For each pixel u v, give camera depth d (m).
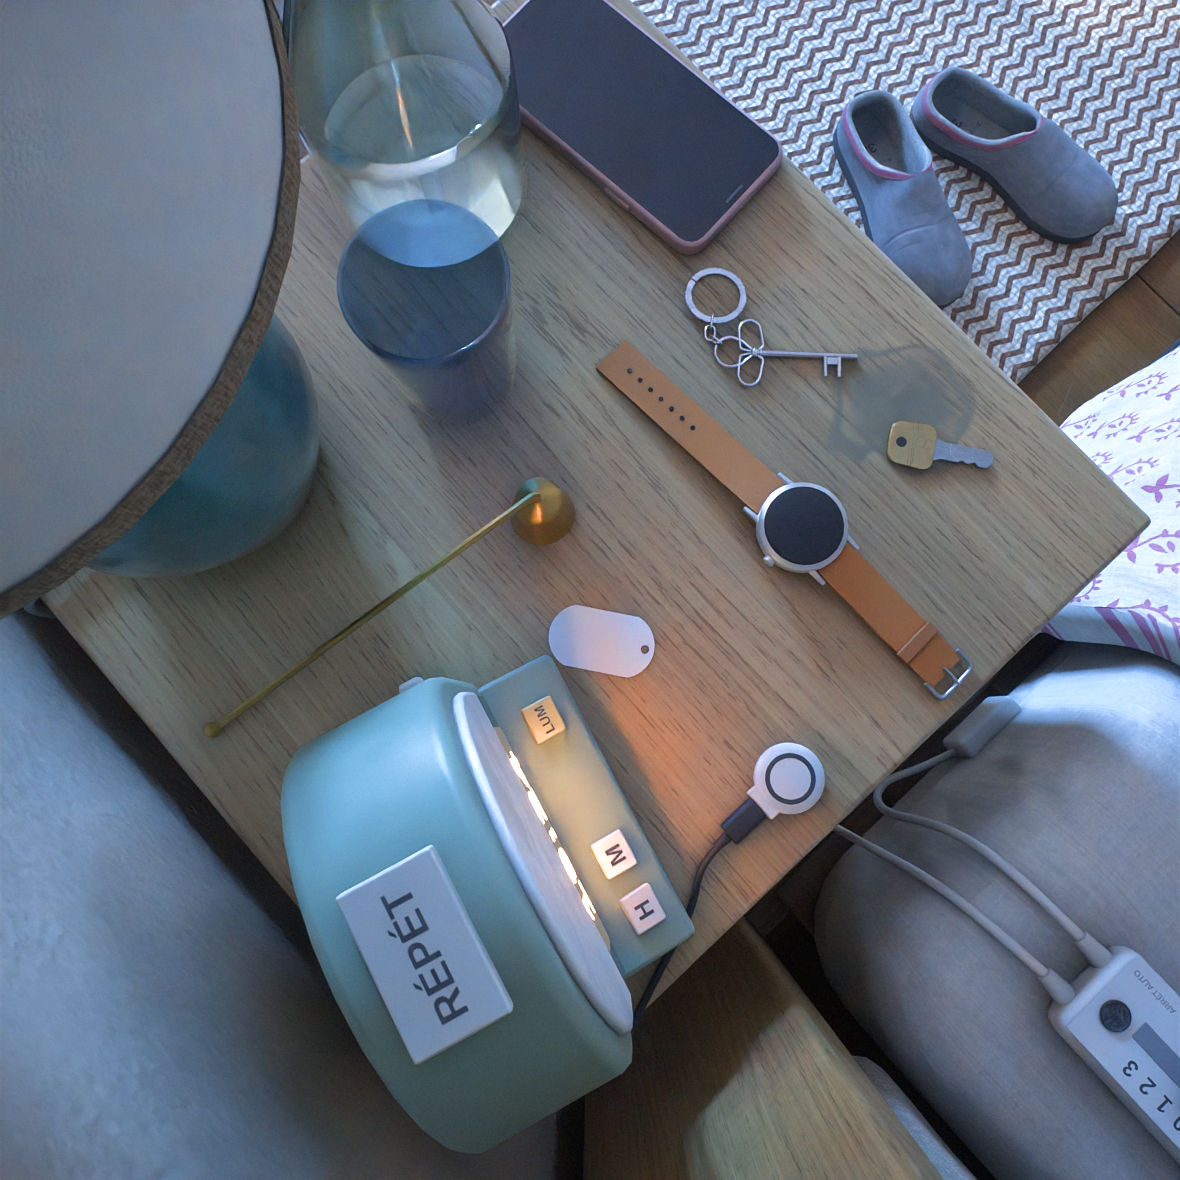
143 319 0.165
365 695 0.421
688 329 0.444
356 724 0.307
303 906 0.258
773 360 0.442
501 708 0.399
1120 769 0.484
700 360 0.442
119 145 0.146
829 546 0.414
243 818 0.413
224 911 0.398
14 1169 0.220
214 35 0.169
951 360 0.442
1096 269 1.051
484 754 0.296
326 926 0.254
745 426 0.438
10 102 0.126
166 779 0.447
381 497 0.433
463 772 0.272
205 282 0.177
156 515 0.316
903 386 0.440
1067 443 0.437
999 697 0.623
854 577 0.418
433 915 0.248
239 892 0.423
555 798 0.395
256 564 0.429
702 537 0.431
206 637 0.424
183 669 0.422
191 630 0.425
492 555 0.429
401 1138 0.379
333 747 0.297
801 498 0.417
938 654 0.420
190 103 0.162
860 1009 0.540
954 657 0.420
